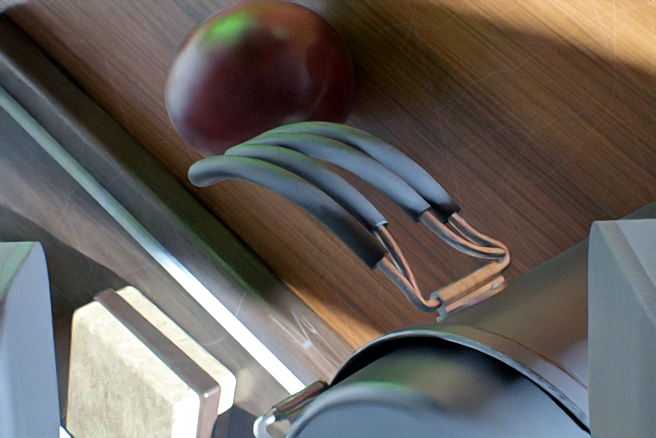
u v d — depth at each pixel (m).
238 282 0.641
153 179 0.670
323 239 0.622
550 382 0.386
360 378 0.408
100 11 0.674
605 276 0.142
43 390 0.148
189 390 0.650
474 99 0.540
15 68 0.702
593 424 0.153
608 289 0.141
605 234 0.143
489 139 0.542
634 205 0.507
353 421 0.406
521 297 0.428
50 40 0.708
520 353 0.394
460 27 0.534
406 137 0.570
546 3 0.505
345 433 0.410
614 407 0.140
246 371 0.655
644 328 0.124
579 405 0.382
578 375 0.395
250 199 0.646
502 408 0.384
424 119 0.560
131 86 0.677
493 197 0.550
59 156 0.696
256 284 0.641
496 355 0.393
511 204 0.545
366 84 0.575
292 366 0.632
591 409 0.154
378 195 0.591
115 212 0.683
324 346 0.625
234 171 0.464
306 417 0.420
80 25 0.688
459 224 0.455
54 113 0.691
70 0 0.687
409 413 0.389
